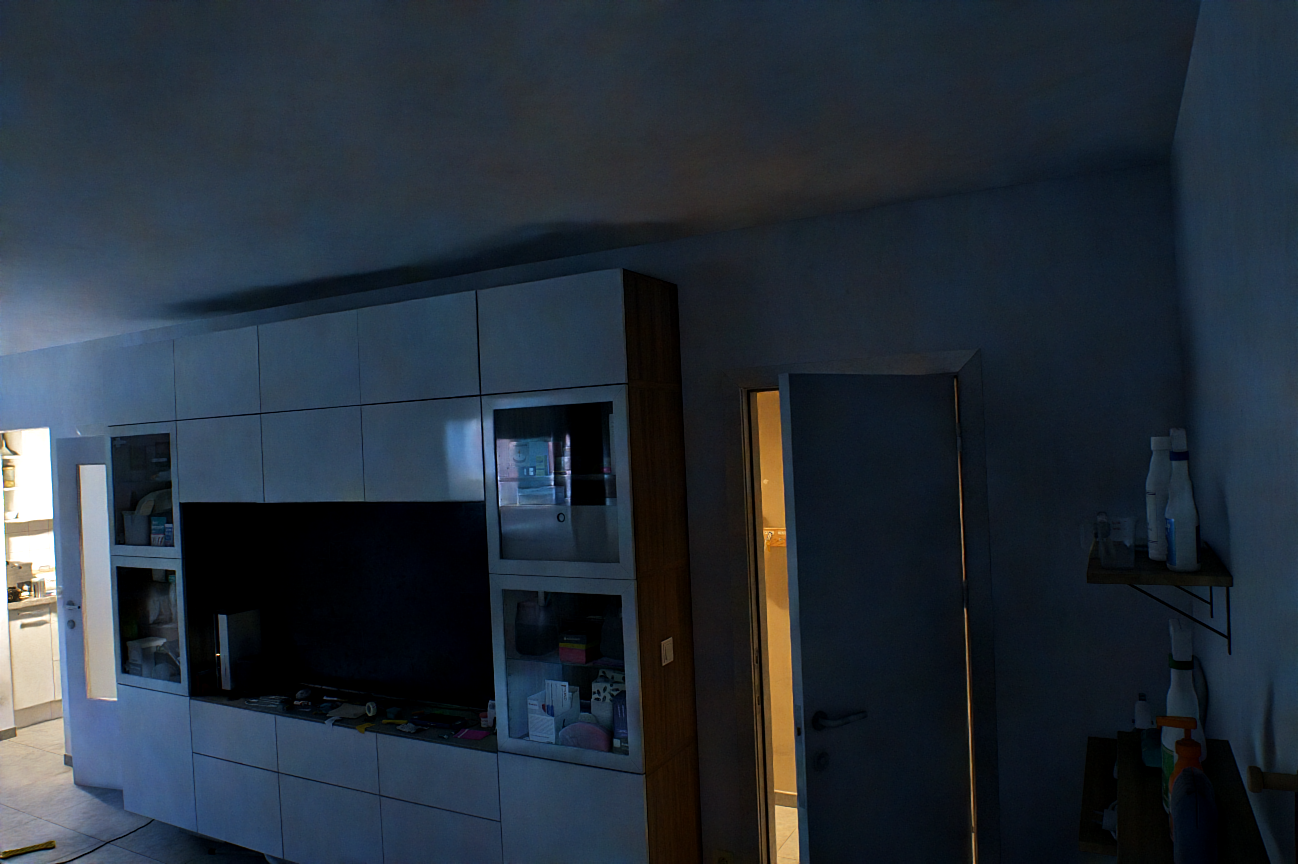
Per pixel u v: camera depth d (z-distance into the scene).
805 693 2.336
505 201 2.627
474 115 1.928
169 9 1.389
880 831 2.494
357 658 3.824
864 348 2.902
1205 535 2.015
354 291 3.968
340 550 3.863
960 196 2.749
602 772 2.911
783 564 4.307
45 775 5.079
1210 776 1.343
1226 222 1.403
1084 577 2.594
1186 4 1.519
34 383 5.358
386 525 3.729
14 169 2.089
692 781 3.154
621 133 2.089
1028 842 2.673
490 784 3.138
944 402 2.727
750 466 3.143
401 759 3.343
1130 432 2.531
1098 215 2.563
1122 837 1.164
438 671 3.602
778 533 4.298
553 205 2.697
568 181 2.455
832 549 2.413
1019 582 2.681
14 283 3.390
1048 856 2.646
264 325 3.682
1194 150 1.801
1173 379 2.477
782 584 4.311
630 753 2.860
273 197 2.459
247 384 3.739
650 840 2.862
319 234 2.905
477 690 3.506
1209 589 1.970
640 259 3.297
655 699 2.935
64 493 4.911
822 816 2.359
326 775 3.543
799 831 2.353
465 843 3.199
